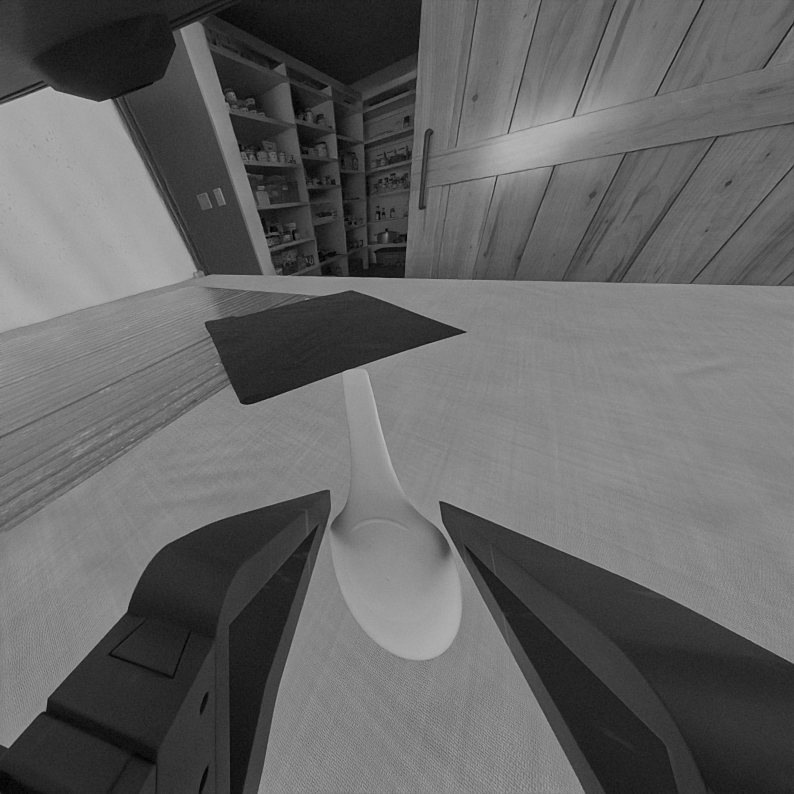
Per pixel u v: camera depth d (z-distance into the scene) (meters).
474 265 0.988
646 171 0.639
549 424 0.167
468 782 0.069
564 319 0.287
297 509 0.082
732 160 0.568
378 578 0.078
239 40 1.352
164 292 0.776
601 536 0.112
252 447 0.185
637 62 0.558
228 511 0.145
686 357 0.205
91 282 0.719
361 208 2.961
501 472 0.143
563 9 0.566
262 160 1.706
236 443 0.190
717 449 0.138
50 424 0.243
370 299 0.440
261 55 1.875
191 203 1.744
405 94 2.166
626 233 0.722
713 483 0.124
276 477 0.160
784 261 0.611
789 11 0.453
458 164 0.819
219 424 0.212
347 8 1.596
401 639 0.071
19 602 0.120
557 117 0.662
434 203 0.923
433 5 0.652
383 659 0.090
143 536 0.139
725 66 0.511
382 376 0.239
